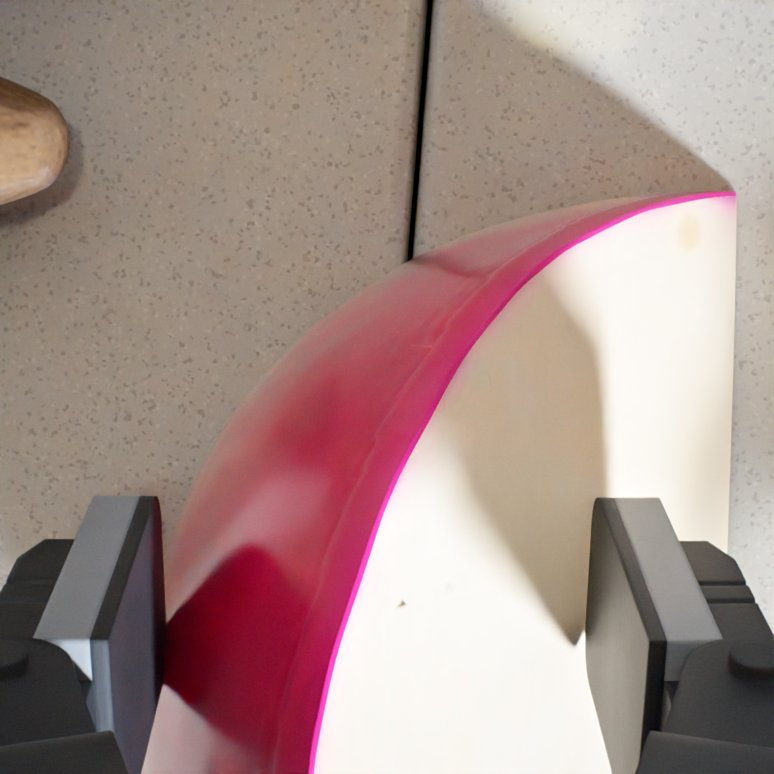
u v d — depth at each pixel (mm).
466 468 162
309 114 198
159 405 203
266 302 201
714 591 157
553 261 170
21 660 128
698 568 162
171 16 196
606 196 198
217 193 199
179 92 198
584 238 174
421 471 157
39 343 202
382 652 155
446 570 161
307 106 197
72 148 199
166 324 201
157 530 170
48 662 131
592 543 174
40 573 159
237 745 158
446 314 168
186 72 197
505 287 166
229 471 179
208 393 202
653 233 184
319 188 199
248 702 157
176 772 169
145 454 204
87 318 202
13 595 154
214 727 162
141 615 158
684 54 195
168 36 197
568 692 179
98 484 204
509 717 171
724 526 201
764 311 199
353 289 200
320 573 155
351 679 152
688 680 129
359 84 197
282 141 198
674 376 189
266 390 186
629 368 182
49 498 205
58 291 201
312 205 199
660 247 185
